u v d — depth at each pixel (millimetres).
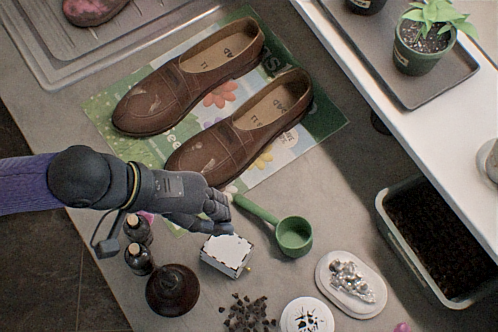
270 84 1171
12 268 2042
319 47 1274
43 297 2011
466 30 902
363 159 1192
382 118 1005
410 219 1096
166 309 1078
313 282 1111
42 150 1193
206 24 1291
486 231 927
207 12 1297
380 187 1173
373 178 1179
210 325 1085
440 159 965
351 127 1214
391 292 1107
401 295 1105
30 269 2041
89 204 832
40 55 1260
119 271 1116
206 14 1296
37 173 822
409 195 1093
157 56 1265
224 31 1220
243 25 1227
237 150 1133
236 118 1185
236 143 1128
